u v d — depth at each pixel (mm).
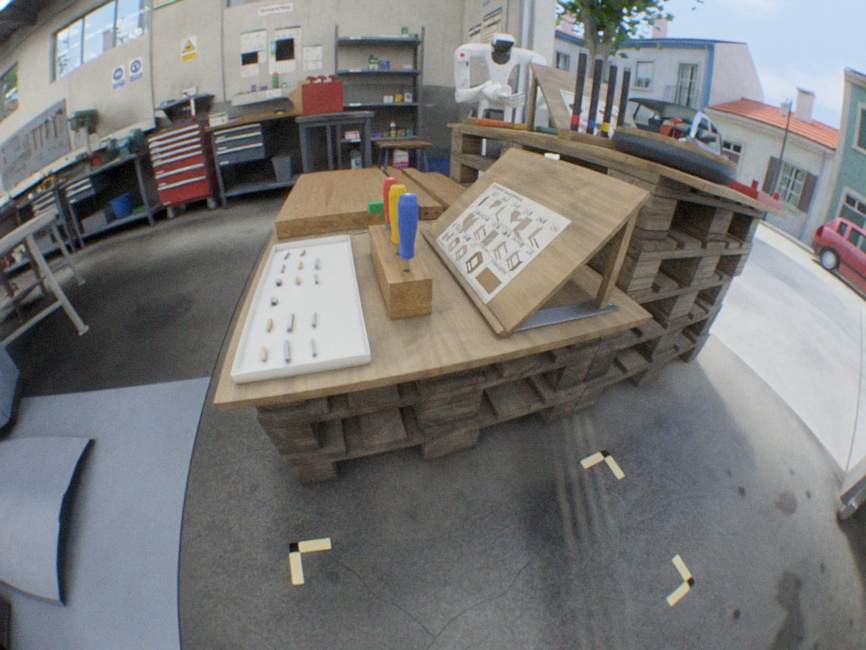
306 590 455
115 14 1115
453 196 1029
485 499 670
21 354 746
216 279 1489
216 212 2646
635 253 574
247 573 454
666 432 805
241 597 404
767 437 712
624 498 644
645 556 504
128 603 269
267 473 675
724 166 430
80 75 1284
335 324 484
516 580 503
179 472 613
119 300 1277
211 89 2306
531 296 473
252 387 366
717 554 449
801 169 4959
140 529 442
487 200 695
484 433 833
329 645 363
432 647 382
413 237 461
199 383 889
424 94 3167
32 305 1150
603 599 439
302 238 794
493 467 744
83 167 1953
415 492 681
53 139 1473
